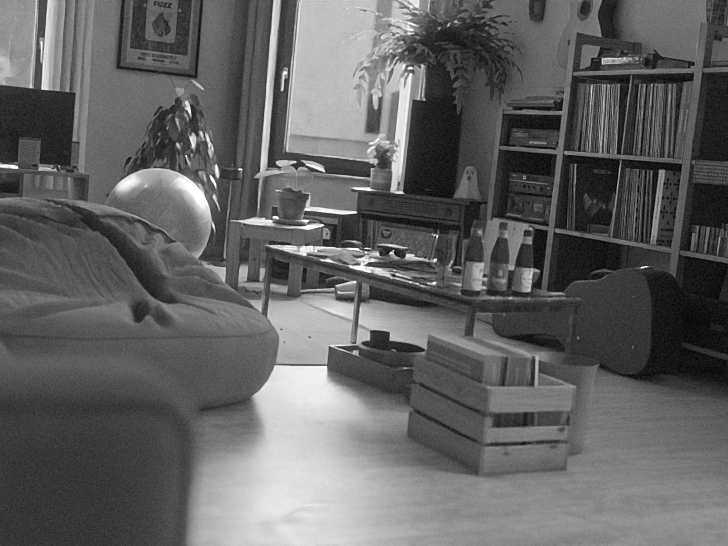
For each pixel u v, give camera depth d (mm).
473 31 6029
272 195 7229
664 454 3234
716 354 4315
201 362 3076
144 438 872
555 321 4800
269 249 4226
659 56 4829
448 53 6069
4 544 826
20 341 2833
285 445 2932
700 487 2921
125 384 884
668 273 4422
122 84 6907
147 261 3460
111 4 6808
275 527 2302
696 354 4668
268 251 4232
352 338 4532
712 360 4706
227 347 3138
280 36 7178
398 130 6791
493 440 2832
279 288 6054
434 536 2342
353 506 2486
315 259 3960
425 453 2989
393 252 4300
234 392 3233
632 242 4768
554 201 5262
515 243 5472
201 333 3103
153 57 6963
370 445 3015
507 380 2878
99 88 6846
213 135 7224
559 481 2847
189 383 3065
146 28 6917
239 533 2246
